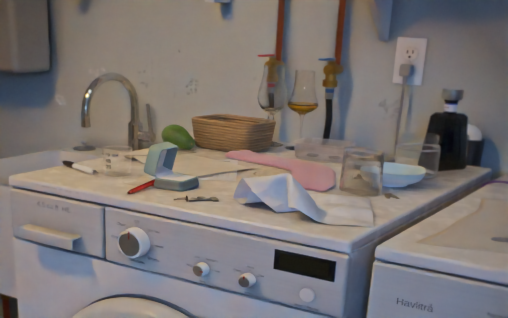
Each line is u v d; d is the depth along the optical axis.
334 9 1.837
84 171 1.472
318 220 1.162
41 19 2.259
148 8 2.128
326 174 1.482
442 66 1.739
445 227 1.164
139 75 2.215
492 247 1.066
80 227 1.366
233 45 2.017
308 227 1.144
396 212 1.244
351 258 1.096
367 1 1.788
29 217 1.432
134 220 1.290
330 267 1.108
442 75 1.745
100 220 1.334
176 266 1.270
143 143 2.283
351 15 1.819
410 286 1.049
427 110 1.788
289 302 1.167
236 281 1.211
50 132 2.480
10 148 2.606
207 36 2.052
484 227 1.167
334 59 1.820
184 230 1.237
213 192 1.346
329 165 1.612
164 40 2.131
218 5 2.005
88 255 1.390
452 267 1.010
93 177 1.438
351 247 1.088
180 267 1.266
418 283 1.041
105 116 2.332
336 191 1.379
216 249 1.213
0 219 1.911
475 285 0.998
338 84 1.889
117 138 2.332
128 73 2.234
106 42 2.244
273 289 1.176
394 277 1.058
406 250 1.045
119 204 1.300
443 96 1.548
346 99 1.890
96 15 2.235
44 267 1.458
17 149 2.589
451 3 1.688
